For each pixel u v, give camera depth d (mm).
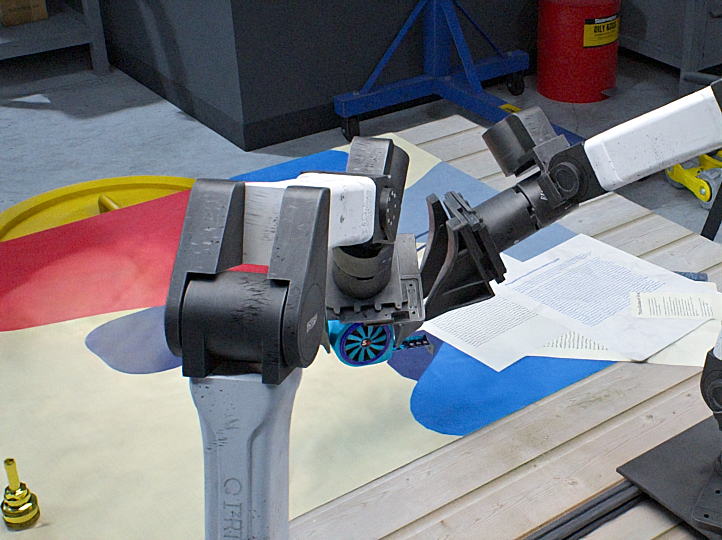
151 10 4235
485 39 4339
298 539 1200
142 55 4422
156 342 1500
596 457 1326
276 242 807
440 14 4089
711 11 4346
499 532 1216
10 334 1507
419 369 1464
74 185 2431
